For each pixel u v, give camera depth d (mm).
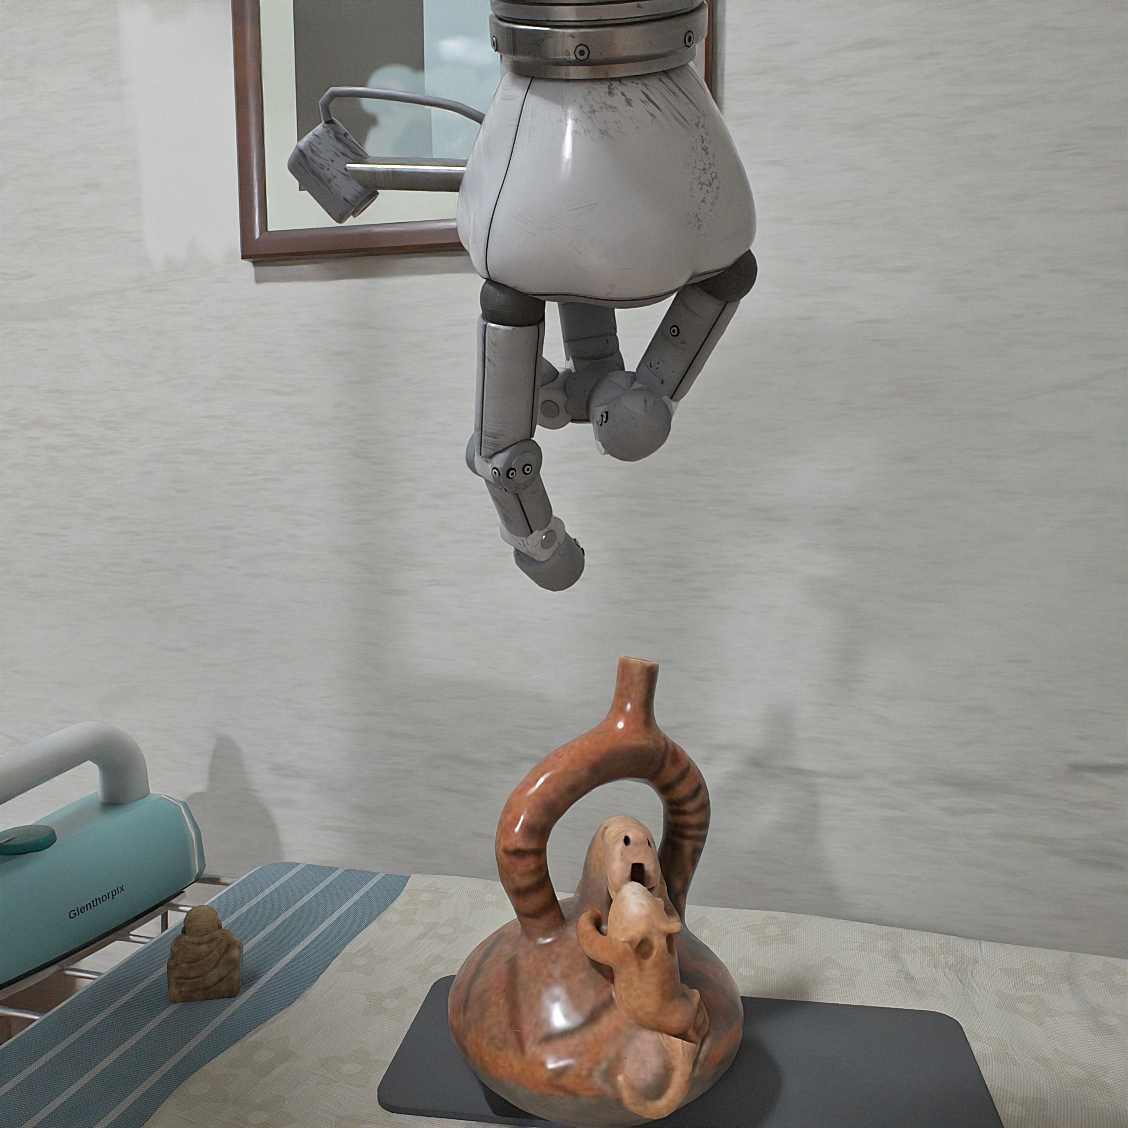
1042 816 750
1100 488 716
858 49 728
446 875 889
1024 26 698
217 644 927
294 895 789
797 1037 585
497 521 841
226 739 935
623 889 483
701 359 329
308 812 920
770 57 744
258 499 899
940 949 692
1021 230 712
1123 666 724
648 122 275
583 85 272
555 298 297
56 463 953
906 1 716
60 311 934
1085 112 694
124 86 891
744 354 772
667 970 471
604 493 813
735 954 690
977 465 736
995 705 751
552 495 825
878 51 724
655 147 277
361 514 873
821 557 773
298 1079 555
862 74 729
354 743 899
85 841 741
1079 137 696
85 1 892
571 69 270
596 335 354
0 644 994
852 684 777
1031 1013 617
